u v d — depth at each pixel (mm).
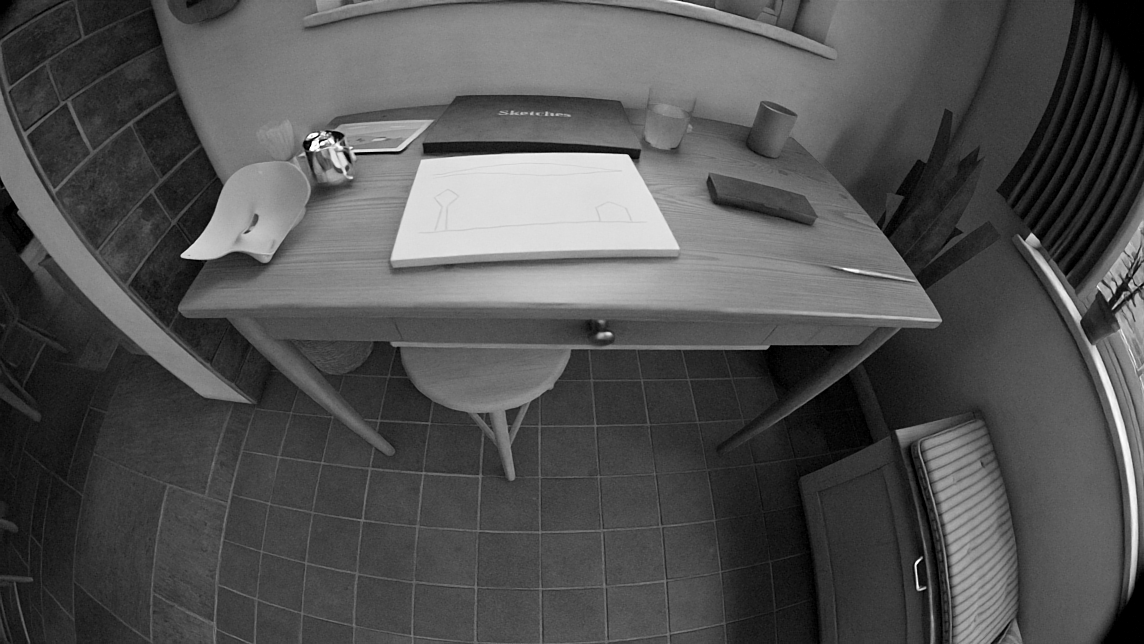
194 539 713
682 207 455
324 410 1026
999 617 216
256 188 372
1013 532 330
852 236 461
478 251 369
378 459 952
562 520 884
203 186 701
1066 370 309
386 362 1141
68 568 428
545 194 435
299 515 828
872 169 762
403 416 1035
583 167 481
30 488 522
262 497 840
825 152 749
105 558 547
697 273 381
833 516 719
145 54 347
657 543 848
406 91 660
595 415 1070
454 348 638
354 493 887
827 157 761
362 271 365
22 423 684
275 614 642
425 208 413
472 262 376
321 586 719
